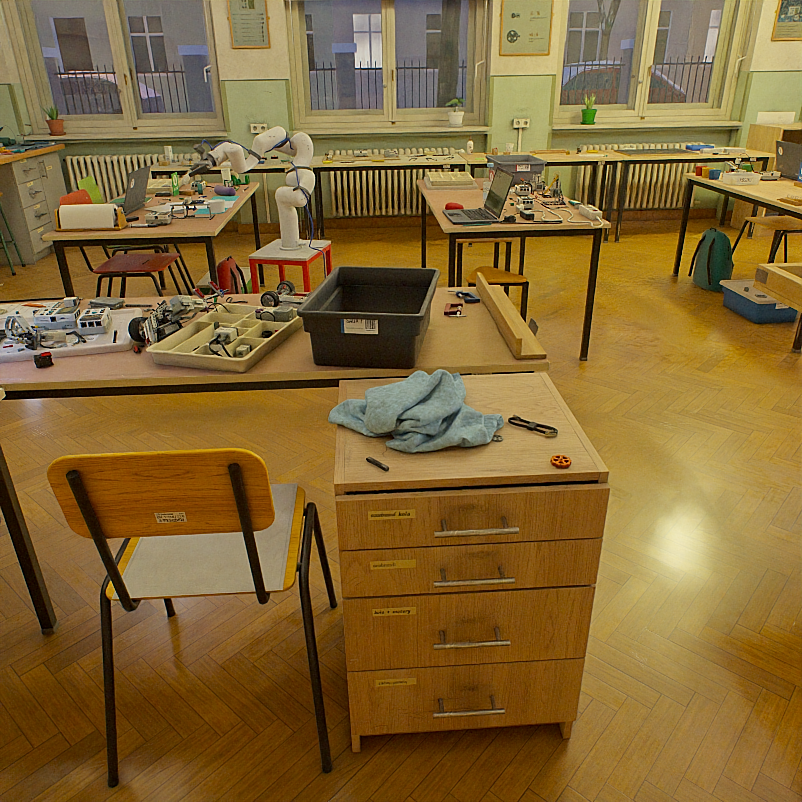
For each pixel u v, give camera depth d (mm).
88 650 1786
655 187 6568
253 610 1911
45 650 1789
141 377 1625
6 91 5819
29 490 2487
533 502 1209
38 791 1435
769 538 2169
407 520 1210
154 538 1489
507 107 6120
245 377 1638
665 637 1797
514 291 4650
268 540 1477
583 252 5619
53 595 1979
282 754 1504
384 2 5870
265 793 1423
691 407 3016
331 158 5646
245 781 1448
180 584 1353
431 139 6333
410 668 1375
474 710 1387
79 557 2134
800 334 3526
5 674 1718
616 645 1775
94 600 1957
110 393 1673
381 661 1360
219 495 1147
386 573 1261
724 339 3767
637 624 1841
